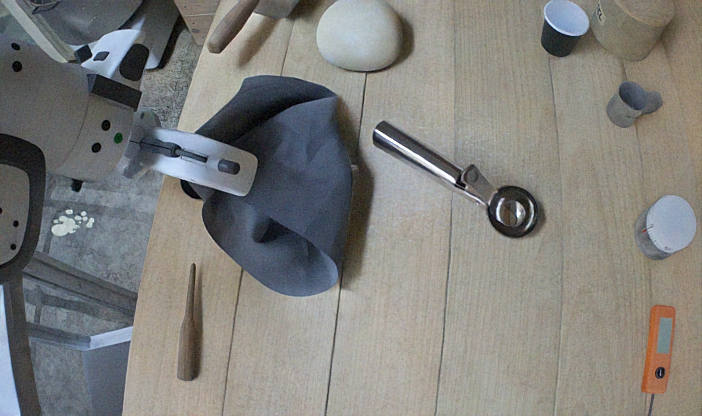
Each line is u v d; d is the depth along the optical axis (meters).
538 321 0.464
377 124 0.519
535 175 0.520
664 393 0.418
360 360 0.466
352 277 0.497
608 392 0.429
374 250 0.505
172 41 1.769
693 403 0.408
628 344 0.444
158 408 0.459
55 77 0.278
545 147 0.531
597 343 0.449
